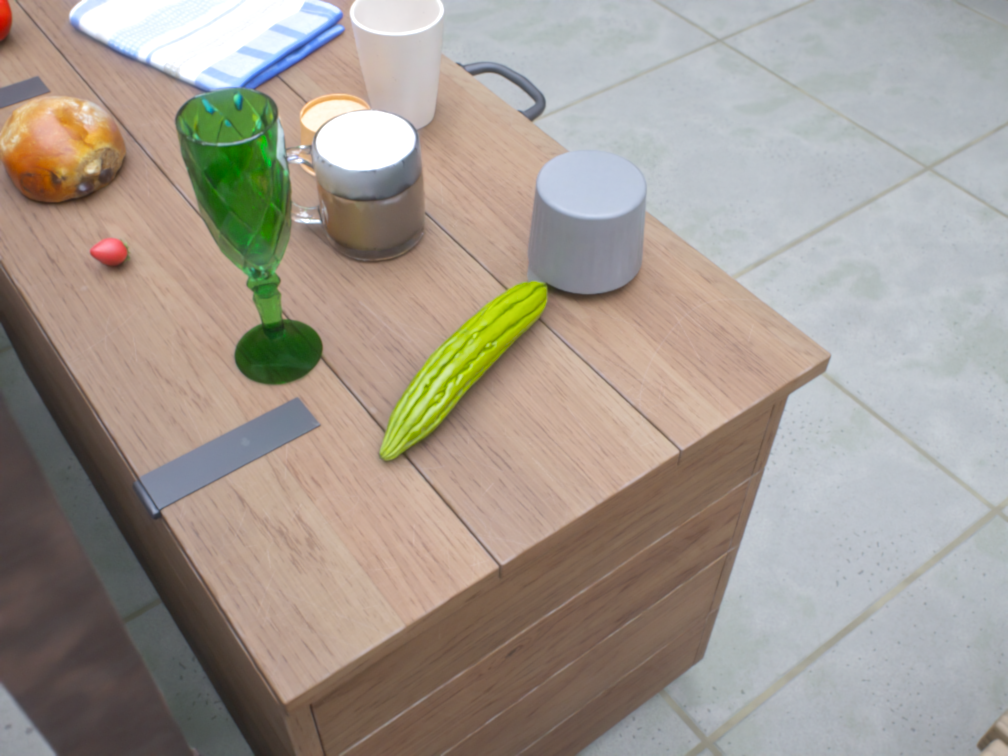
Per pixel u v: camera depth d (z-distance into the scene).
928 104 1.908
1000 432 1.401
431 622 0.644
